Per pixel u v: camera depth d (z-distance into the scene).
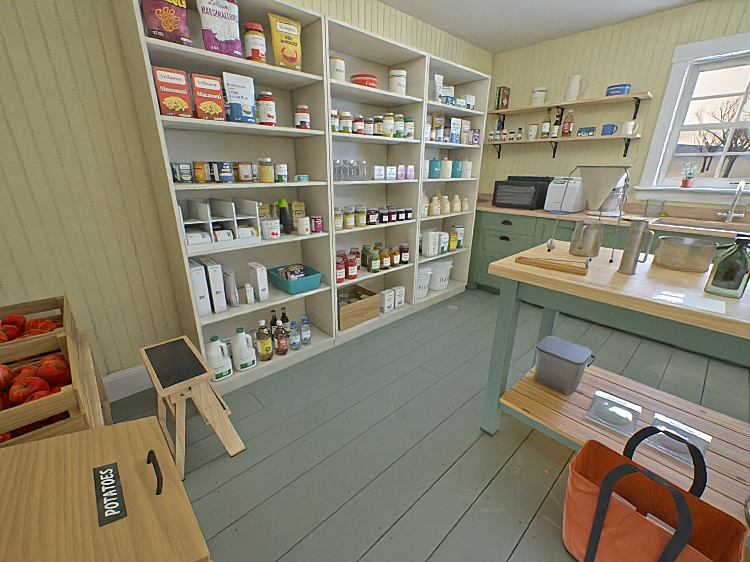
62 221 1.554
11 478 0.642
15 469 0.662
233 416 1.768
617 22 2.724
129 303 1.818
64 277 1.609
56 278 1.590
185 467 1.470
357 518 1.263
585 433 1.369
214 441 1.608
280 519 1.257
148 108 1.433
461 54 3.150
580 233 1.476
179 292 1.846
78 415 0.916
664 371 2.209
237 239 1.745
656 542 0.932
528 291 1.359
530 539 1.201
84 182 1.573
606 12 2.551
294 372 2.148
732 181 2.492
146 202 1.755
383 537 1.201
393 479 1.421
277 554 1.145
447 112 2.881
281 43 1.689
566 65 3.054
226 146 1.927
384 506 1.309
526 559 1.140
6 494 0.610
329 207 2.081
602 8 2.488
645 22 2.616
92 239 1.644
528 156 3.466
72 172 1.535
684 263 1.316
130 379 1.903
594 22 2.725
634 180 2.873
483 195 3.911
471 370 2.188
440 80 2.590
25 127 1.405
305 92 1.993
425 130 2.502
